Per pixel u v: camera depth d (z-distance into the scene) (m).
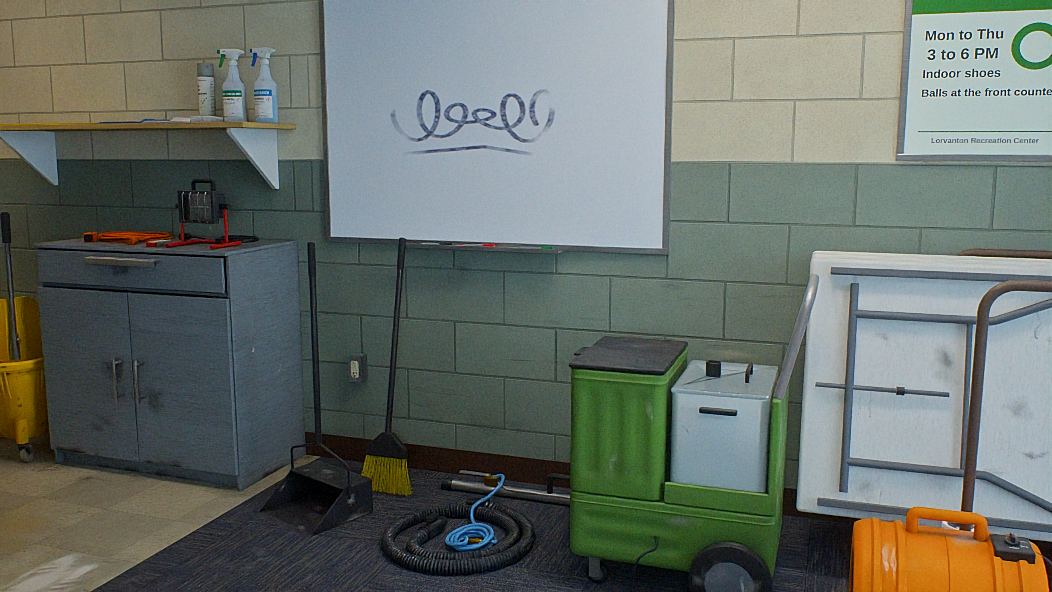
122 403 3.477
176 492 3.368
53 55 3.918
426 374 3.549
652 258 3.186
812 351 2.716
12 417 3.631
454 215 3.397
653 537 2.520
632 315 3.241
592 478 2.554
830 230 2.977
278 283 3.537
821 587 2.641
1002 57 2.733
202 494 3.349
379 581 2.678
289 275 3.606
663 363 2.521
